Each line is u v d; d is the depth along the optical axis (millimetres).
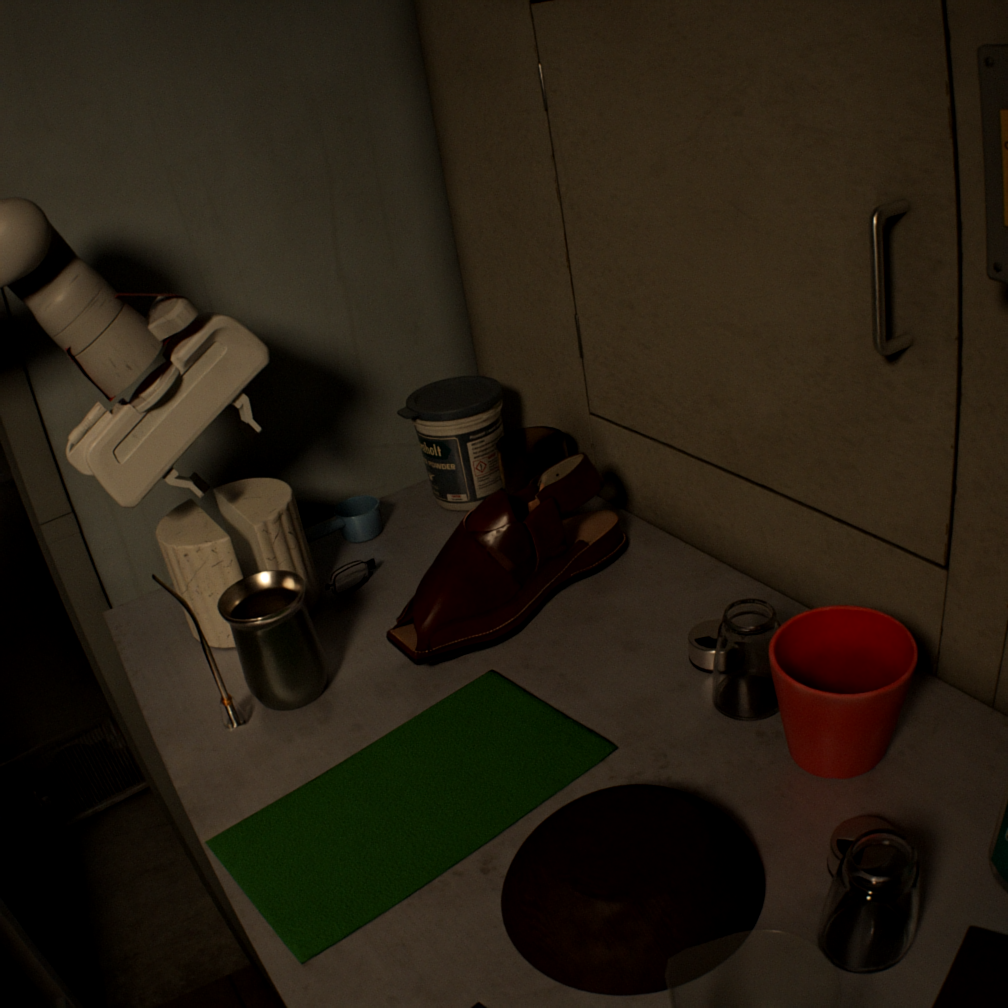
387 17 1026
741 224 742
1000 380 579
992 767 618
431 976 549
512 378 1182
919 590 716
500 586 866
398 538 1081
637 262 881
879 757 642
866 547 755
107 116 897
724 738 710
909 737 668
